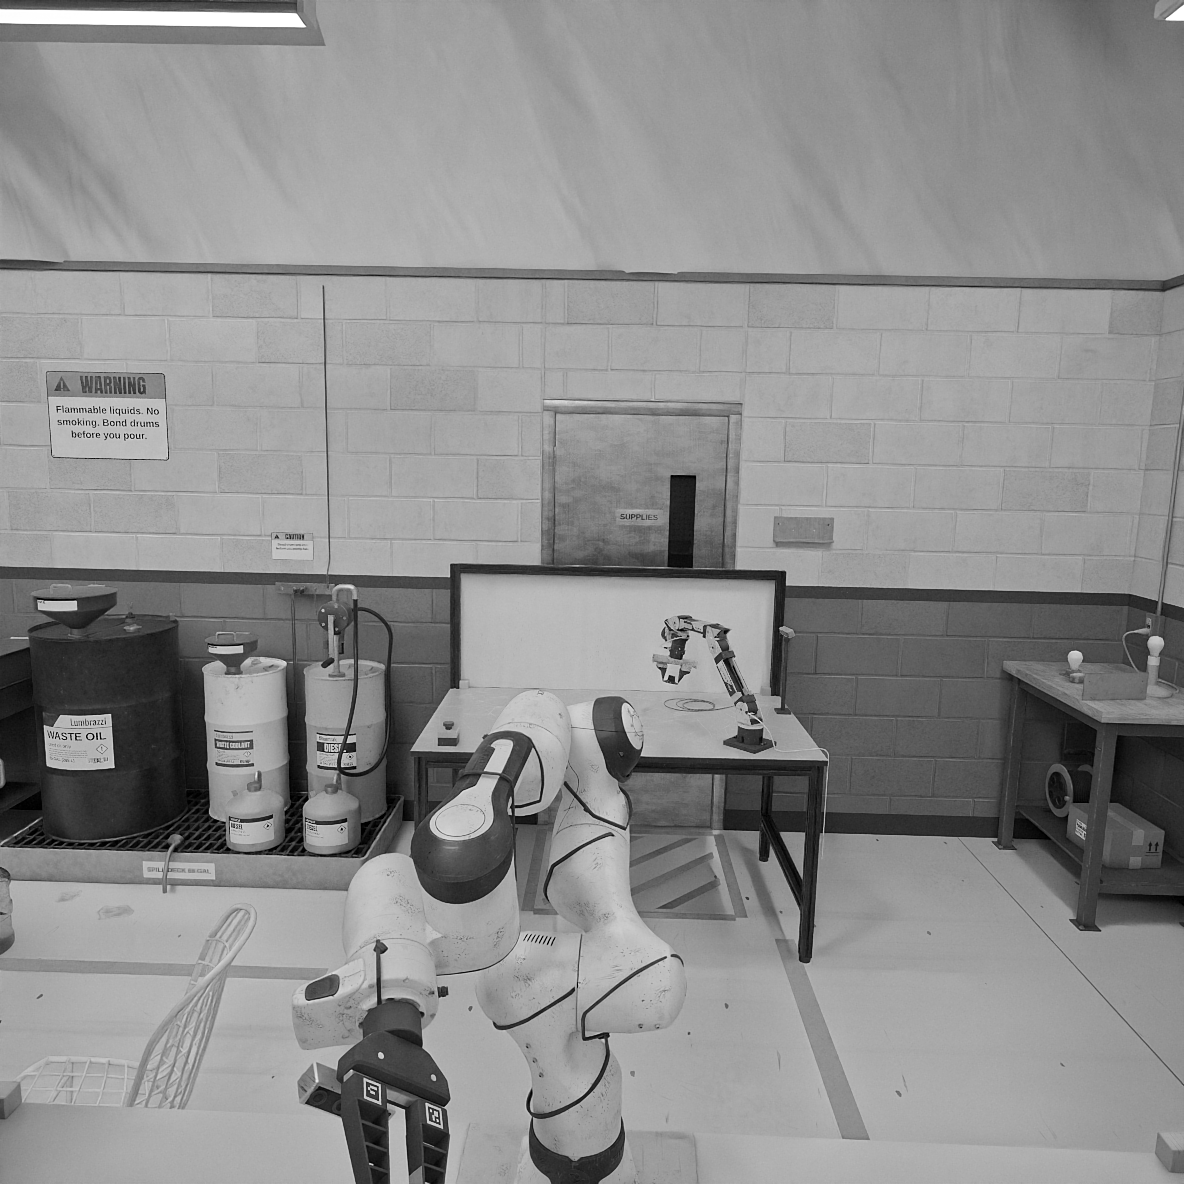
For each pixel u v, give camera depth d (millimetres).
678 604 3932
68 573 4264
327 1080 774
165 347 4093
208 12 2767
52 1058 1963
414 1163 716
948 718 4286
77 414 4146
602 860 1163
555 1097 1055
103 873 3707
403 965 822
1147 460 4055
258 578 4248
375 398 4108
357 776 3918
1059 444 4075
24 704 4029
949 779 4328
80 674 3646
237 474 4175
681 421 4110
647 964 1046
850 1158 1263
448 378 4087
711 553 4200
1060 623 4200
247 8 2755
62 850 3688
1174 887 3495
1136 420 4051
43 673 3673
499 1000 1042
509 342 4057
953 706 4272
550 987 1035
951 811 4352
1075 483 4100
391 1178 1211
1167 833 3846
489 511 4176
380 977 800
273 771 4044
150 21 2832
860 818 4367
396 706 4330
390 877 919
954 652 4232
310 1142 1271
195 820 4035
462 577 3922
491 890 857
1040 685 3837
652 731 3398
